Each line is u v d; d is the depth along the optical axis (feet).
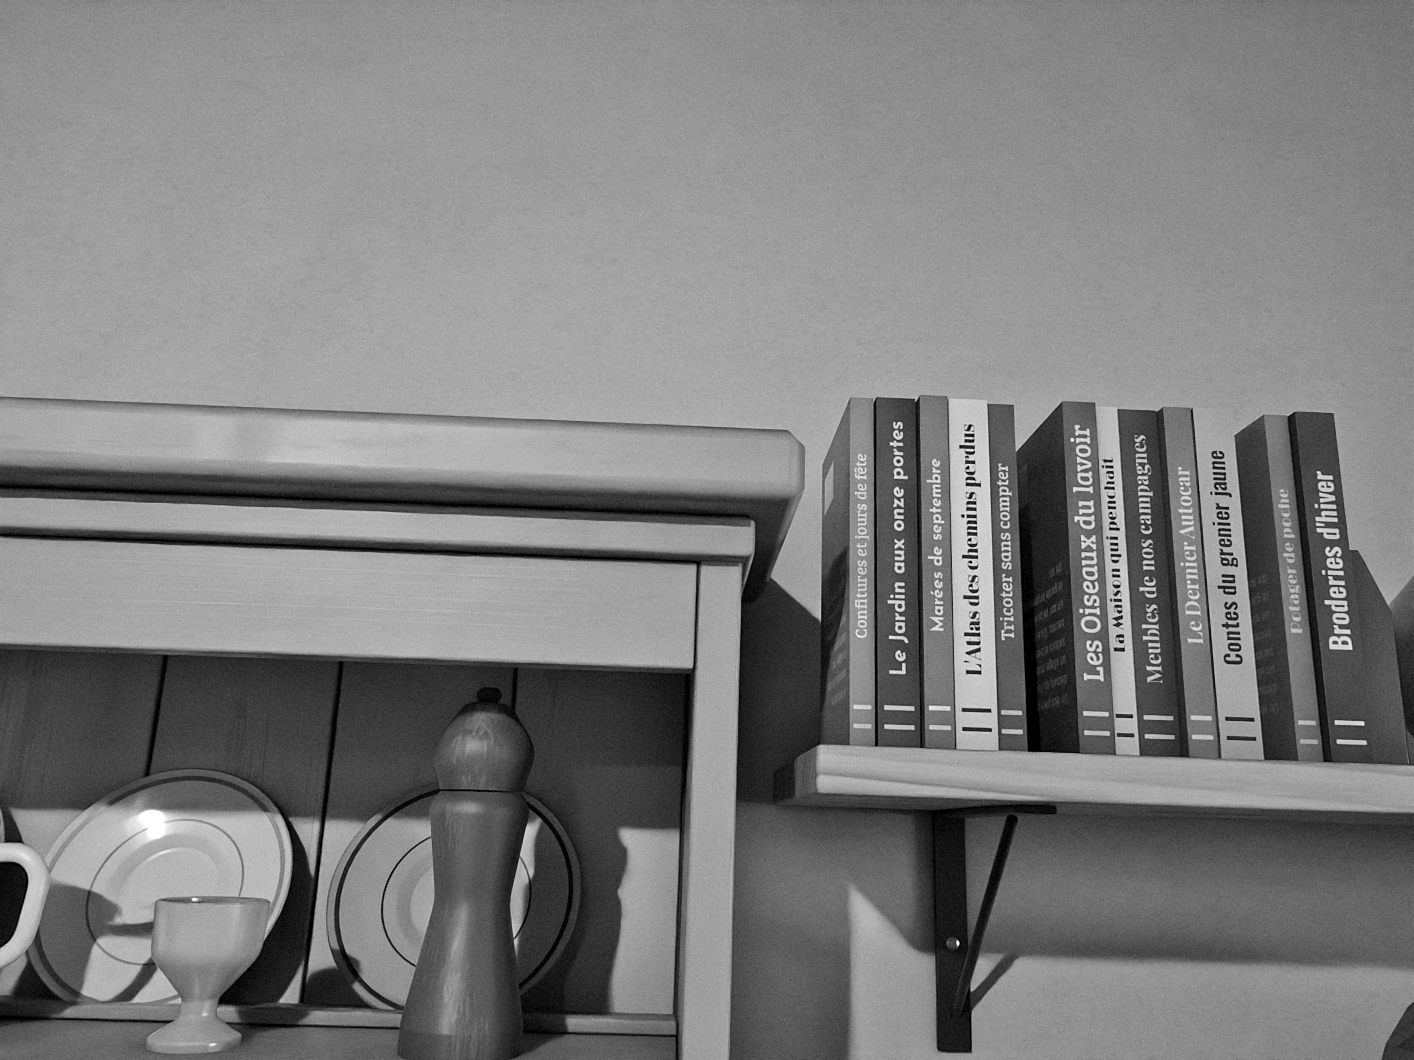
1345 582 1.825
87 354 2.519
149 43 2.729
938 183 2.708
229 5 2.764
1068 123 2.764
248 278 2.581
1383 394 2.609
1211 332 2.633
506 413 2.519
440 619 1.654
